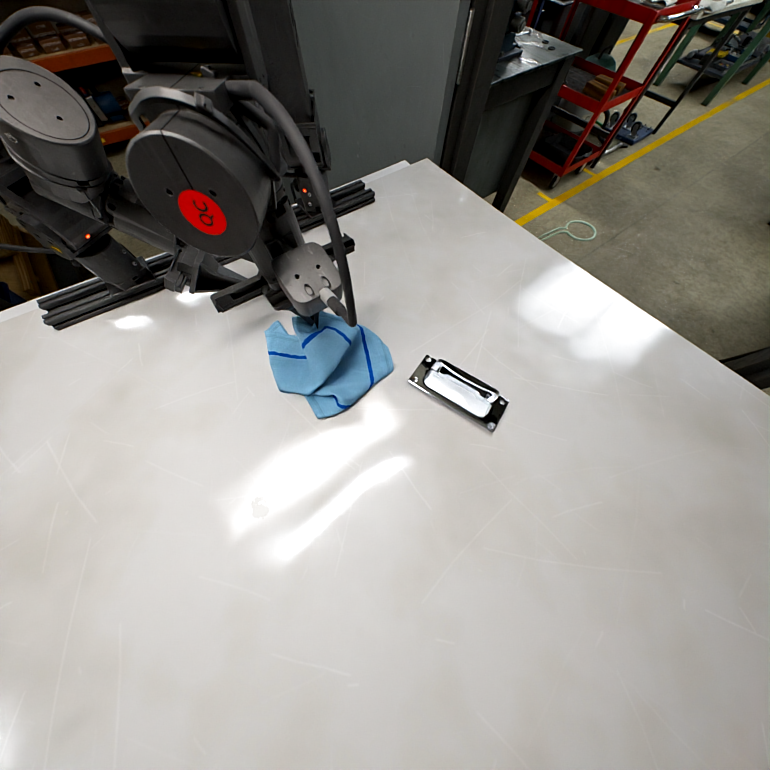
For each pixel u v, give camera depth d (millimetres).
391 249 519
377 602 287
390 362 406
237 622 278
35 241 1448
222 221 155
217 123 143
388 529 316
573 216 2020
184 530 311
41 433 353
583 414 384
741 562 314
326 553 304
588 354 428
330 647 272
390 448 356
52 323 406
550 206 2064
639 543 319
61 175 228
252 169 155
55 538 306
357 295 468
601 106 1657
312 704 255
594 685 267
